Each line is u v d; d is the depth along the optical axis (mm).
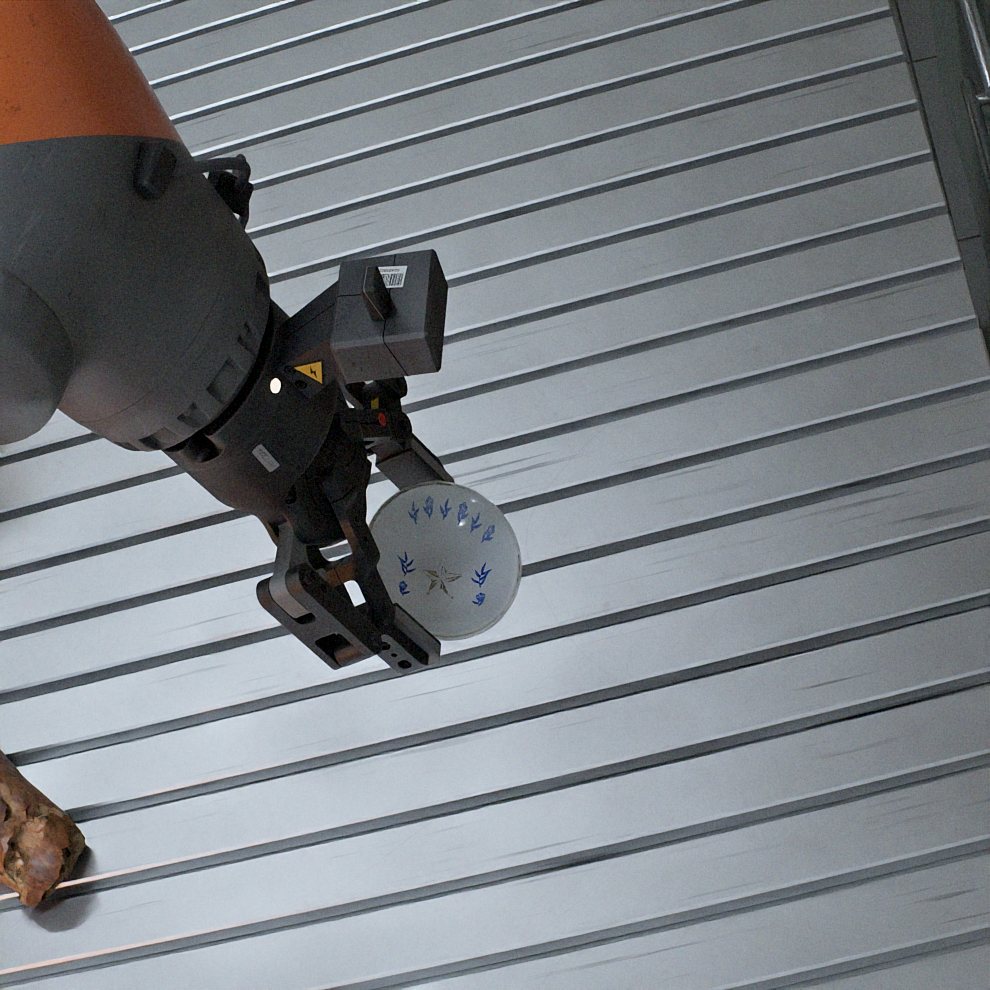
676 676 1249
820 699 1206
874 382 1329
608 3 1611
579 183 1504
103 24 823
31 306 781
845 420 1324
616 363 1396
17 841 1261
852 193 1428
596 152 1518
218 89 1679
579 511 1333
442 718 1269
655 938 1147
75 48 796
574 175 1510
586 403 1383
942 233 1386
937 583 1230
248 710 1324
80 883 1272
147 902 1248
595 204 1487
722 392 1370
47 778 1323
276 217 1570
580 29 1602
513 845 1205
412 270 885
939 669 1196
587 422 1380
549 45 1600
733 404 1349
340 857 1231
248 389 896
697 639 1253
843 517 1275
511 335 1436
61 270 789
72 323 802
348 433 964
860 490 1296
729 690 1226
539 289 1454
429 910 1195
